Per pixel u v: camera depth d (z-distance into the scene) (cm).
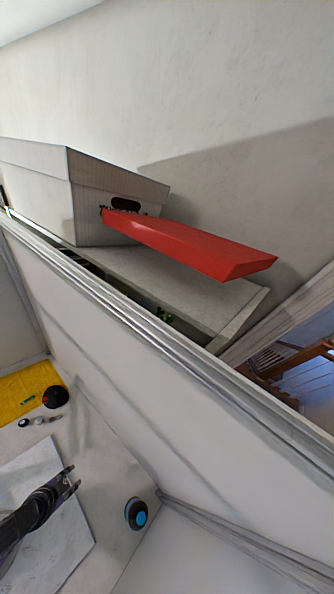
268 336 49.2
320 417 155.3
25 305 63.8
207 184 42.8
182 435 26.6
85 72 49.8
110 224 31.9
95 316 28.5
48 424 66.8
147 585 35.1
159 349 16.3
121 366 30.9
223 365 14.8
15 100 75.3
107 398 50.2
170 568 34.0
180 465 33.6
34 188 36.2
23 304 64.8
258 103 31.7
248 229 41.6
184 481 36.5
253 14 27.9
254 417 12.5
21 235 29.6
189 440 25.7
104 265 31.8
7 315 63.5
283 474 15.6
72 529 47.6
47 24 50.2
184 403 21.8
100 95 50.0
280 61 28.2
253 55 29.7
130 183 34.4
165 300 25.9
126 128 49.5
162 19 34.8
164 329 17.1
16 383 76.3
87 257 34.4
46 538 45.5
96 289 20.4
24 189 39.2
